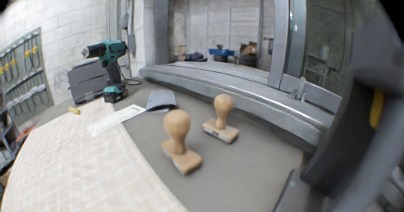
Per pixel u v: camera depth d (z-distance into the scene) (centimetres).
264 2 238.4
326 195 9.3
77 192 11.1
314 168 10.5
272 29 278.5
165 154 18.9
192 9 450.0
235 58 359.3
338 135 7.4
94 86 41.2
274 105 19.5
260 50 346.4
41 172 11.3
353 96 5.1
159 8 44.1
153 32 52.6
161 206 12.0
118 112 30.4
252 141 21.5
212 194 13.5
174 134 13.9
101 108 33.2
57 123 26.3
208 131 22.8
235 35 381.2
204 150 19.7
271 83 26.7
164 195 13.2
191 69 44.2
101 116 28.9
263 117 22.0
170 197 13.0
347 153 6.7
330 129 8.5
